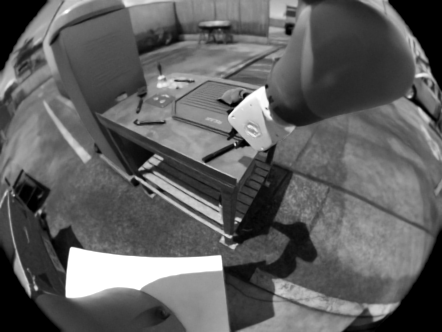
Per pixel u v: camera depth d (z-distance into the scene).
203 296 0.239
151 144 0.543
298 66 0.145
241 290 0.803
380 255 0.755
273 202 1.196
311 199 1.181
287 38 7.574
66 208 1.184
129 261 0.281
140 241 1.030
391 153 1.442
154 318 0.190
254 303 0.740
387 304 0.396
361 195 1.143
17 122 3.609
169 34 6.517
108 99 0.895
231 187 0.441
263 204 1.191
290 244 0.971
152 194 1.284
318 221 1.056
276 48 5.016
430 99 1.766
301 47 0.132
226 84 0.851
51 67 2.836
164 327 0.165
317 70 0.127
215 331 0.191
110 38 0.703
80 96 0.776
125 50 0.829
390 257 0.704
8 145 2.387
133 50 0.879
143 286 0.248
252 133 0.309
